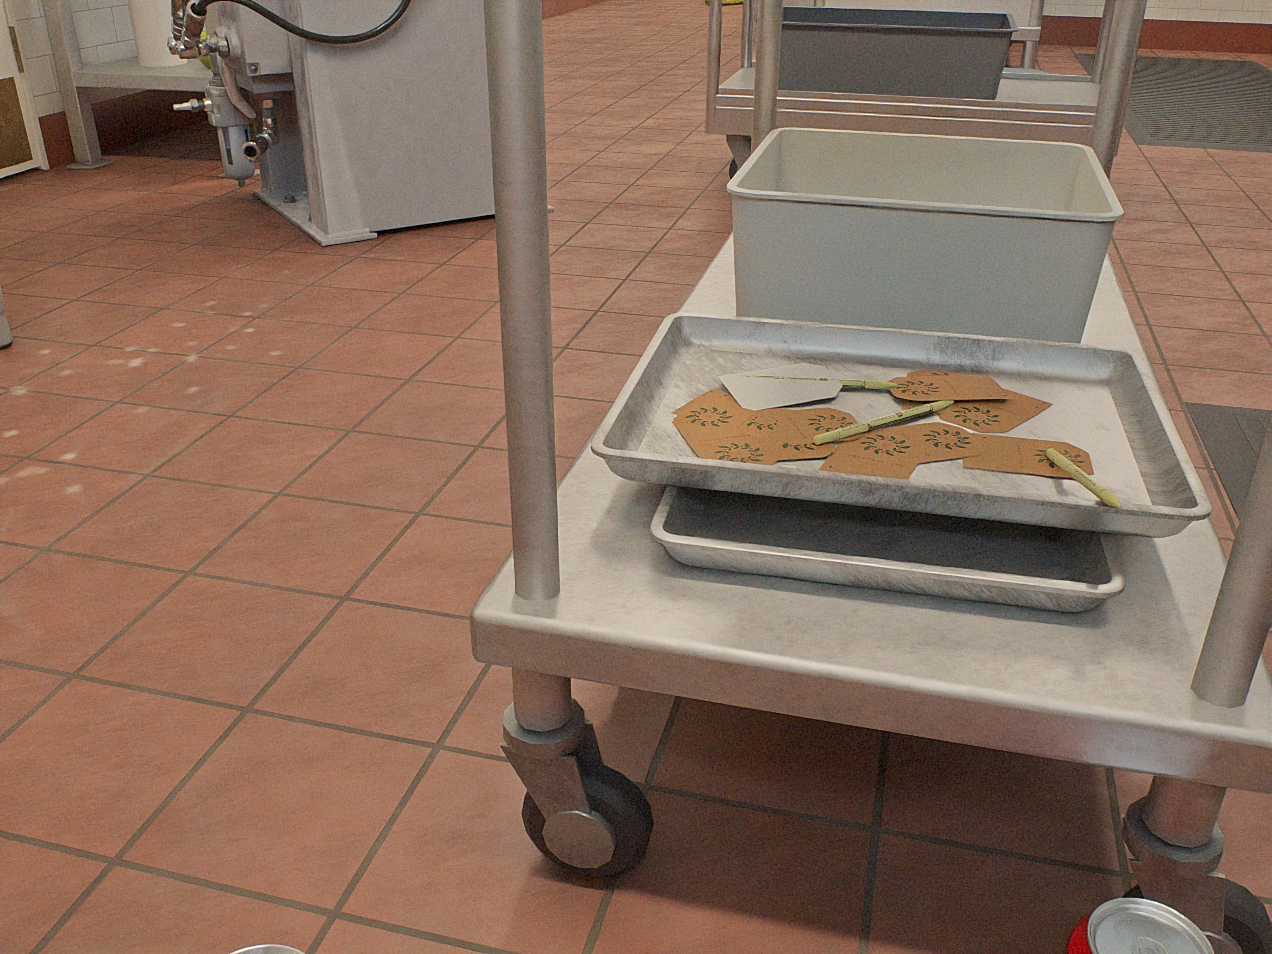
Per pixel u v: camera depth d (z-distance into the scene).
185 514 1.078
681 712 0.821
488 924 0.652
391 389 1.349
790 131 1.133
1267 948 0.572
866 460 0.673
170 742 0.789
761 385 0.765
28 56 2.321
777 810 0.734
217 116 2.040
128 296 1.656
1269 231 2.000
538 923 0.652
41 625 0.914
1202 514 0.576
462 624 0.918
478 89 1.925
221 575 0.982
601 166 2.438
